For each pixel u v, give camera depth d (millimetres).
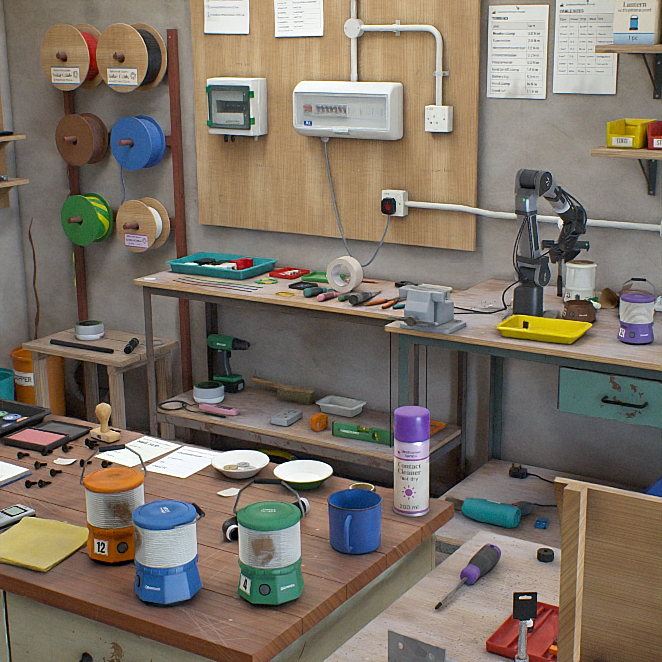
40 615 1844
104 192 5044
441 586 1861
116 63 4636
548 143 3954
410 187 4214
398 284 4268
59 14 4958
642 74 3740
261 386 4828
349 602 1842
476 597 1825
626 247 3892
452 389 4357
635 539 1314
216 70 4545
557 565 1928
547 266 3564
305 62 4329
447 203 4151
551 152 3955
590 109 3854
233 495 2120
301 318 4647
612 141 3575
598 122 3849
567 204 3605
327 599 1742
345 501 1940
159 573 1703
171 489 2152
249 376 4850
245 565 1711
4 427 2417
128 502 1836
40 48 5055
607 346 3307
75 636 1811
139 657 1746
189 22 4617
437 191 4161
